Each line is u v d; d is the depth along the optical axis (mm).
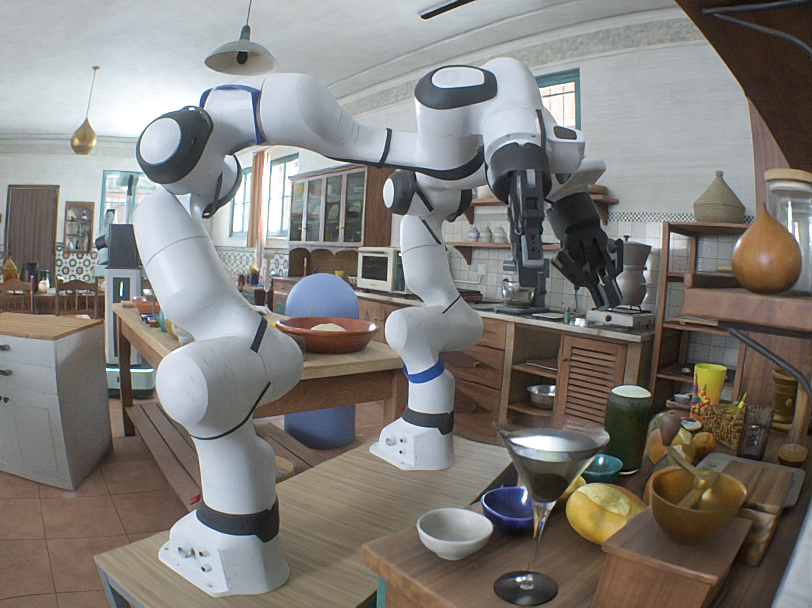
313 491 1047
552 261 733
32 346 1964
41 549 1452
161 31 3551
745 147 2369
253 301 6346
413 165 776
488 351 3197
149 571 660
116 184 9834
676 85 2691
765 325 307
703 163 2609
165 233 680
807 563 121
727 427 836
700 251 2659
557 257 719
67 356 2123
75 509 1871
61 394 2036
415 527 597
